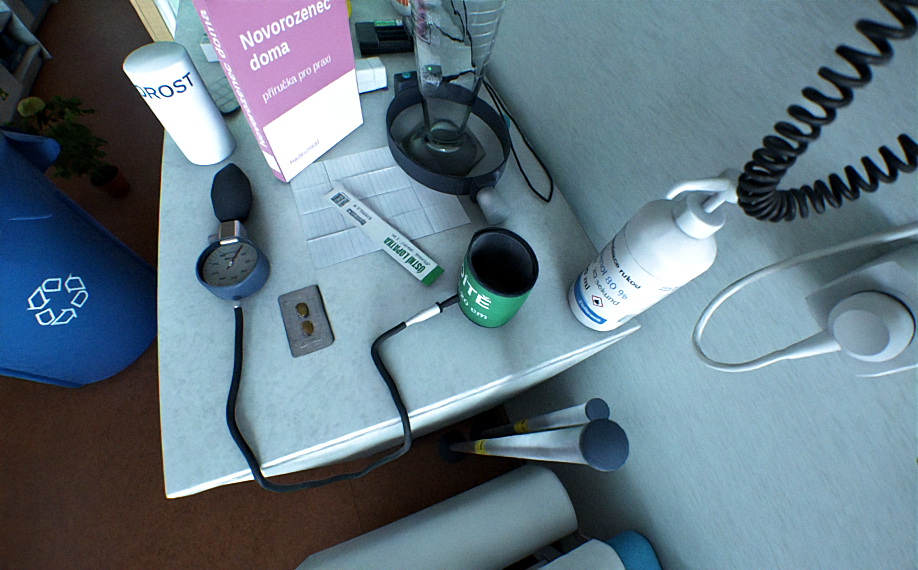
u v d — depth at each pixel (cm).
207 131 36.8
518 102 54.3
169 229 35.8
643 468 49.3
